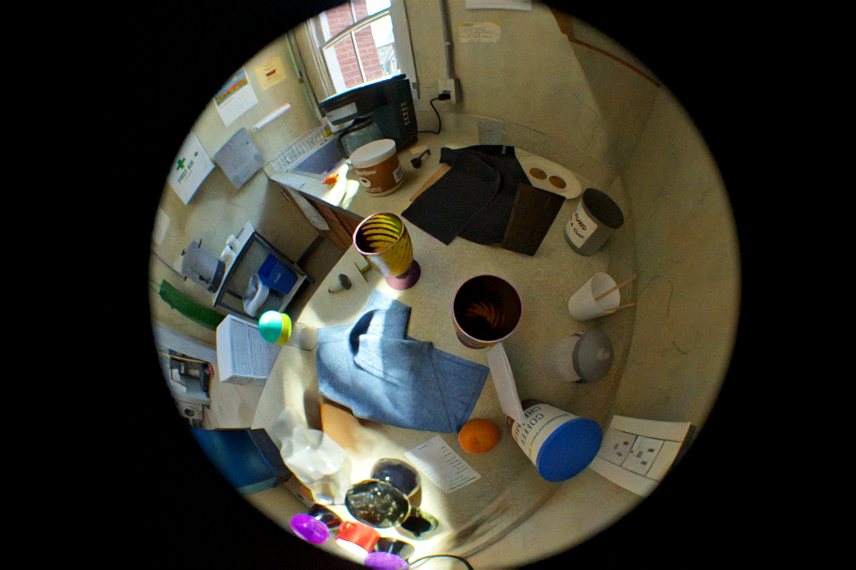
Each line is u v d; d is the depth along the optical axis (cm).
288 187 65.7
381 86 33.6
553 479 8.7
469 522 13.5
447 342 31.6
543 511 8.3
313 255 157.8
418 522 13.8
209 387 84.4
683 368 6.0
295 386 28.3
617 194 37.3
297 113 66.5
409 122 52.6
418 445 23.9
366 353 29.8
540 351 29.4
